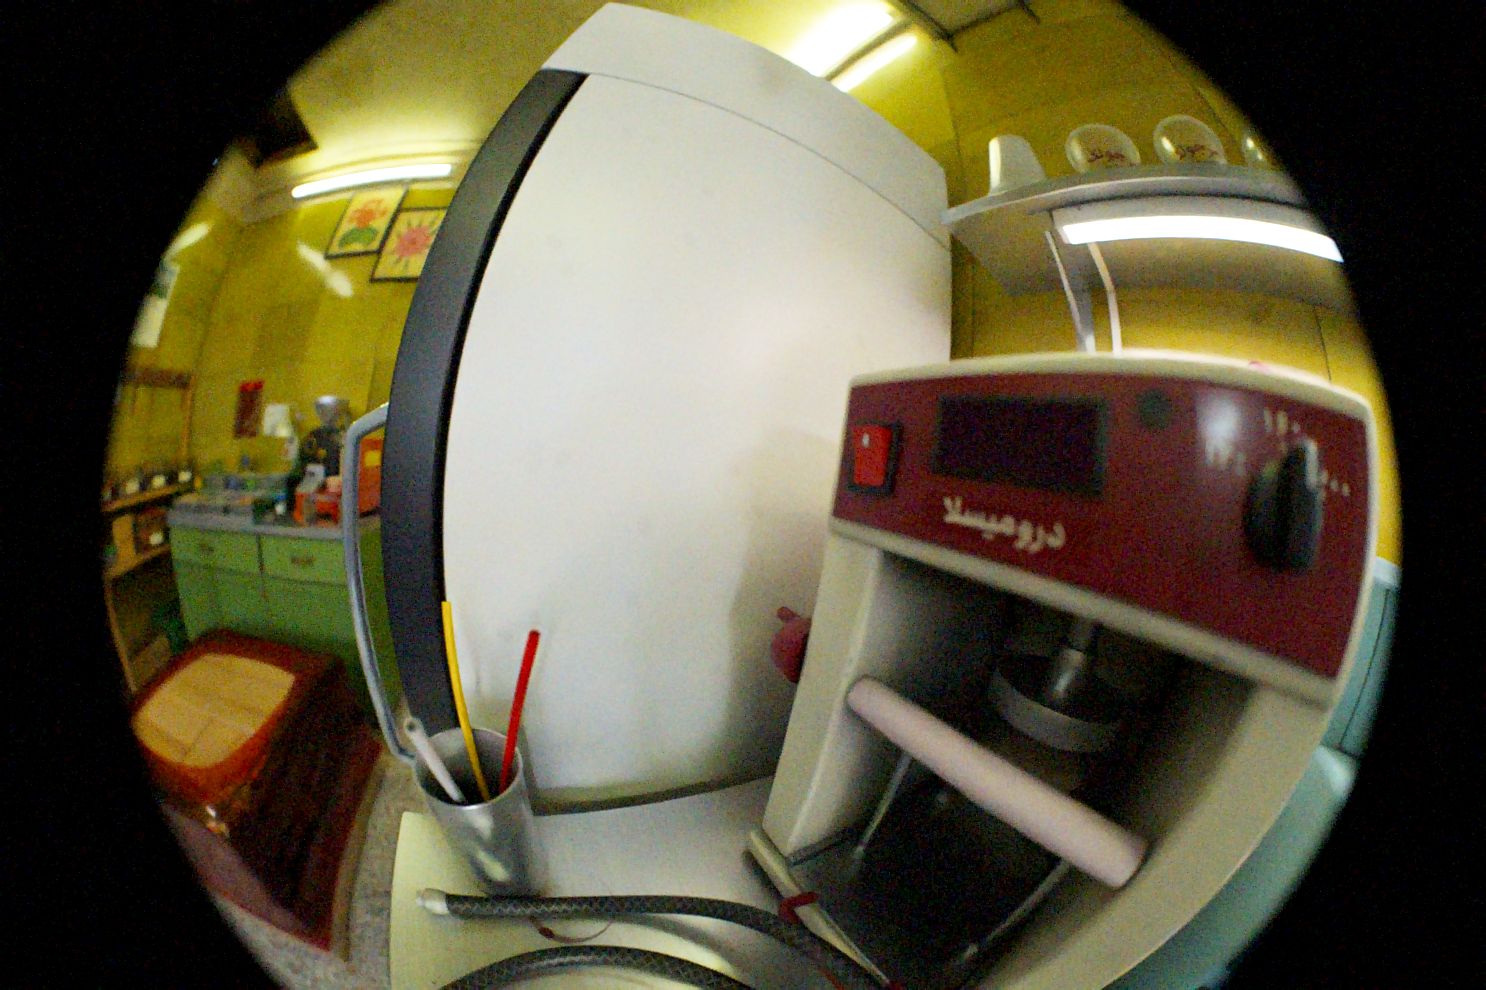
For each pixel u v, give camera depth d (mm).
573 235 201
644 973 118
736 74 196
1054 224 191
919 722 148
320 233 547
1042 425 96
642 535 284
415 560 200
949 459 130
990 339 392
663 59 158
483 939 100
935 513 137
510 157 150
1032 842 195
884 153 305
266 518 575
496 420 213
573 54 117
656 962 122
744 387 298
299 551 679
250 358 512
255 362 548
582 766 295
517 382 215
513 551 238
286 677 459
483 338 194
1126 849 52
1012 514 108
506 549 235
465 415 201
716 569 322
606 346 239
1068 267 238
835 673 192
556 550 254
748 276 275
